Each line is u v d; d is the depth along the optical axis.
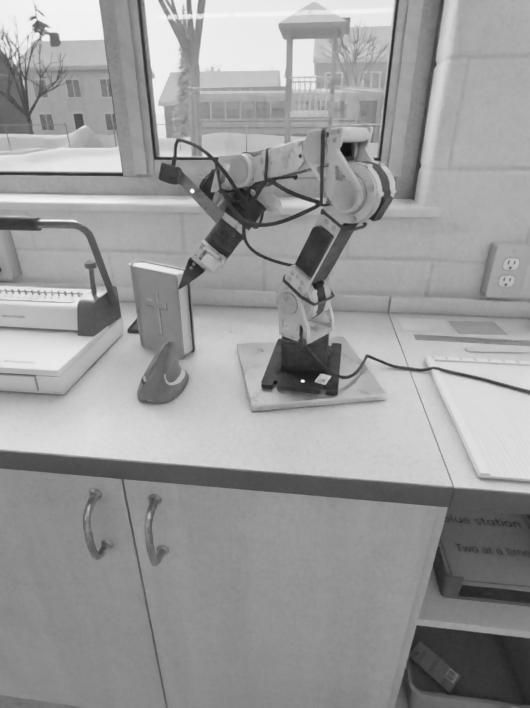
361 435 0.631
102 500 0.660
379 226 1.000
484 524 0.935
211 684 0.864
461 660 1.041
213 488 0.621
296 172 0.647
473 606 0.779
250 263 1.076
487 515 0.957
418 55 0.952
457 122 0.893
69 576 0.757
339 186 0.577
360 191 0.563
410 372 0.799
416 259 1.027
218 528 0.657
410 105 0.996
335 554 0.653
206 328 0.973
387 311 1.051
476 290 1.040
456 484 0.543
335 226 0.617
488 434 0.621
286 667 0.805
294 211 0.990
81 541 0.710
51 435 0.632
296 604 0.718
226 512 0.640
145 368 0.810
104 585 0.757
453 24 0.827
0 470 0.657
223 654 0.810
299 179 1.096
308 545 0.651
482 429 0.631
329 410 0.687
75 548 0.720
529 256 0.953
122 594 0.763
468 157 0.916
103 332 0.851
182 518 0.657
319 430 0.641
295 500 0.612
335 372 0.752
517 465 0.563
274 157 0.641
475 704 0.899
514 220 0.960
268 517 0.634
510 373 0.776
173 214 1.044
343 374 0.764
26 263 1.149
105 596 0.772
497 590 0.802
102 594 0.770
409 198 1.085
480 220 0.969
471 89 0.862
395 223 0.993
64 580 0.764
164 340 0.843
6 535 0.726
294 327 0.722
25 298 0.857
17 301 0.850
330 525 0.626
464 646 1.070
